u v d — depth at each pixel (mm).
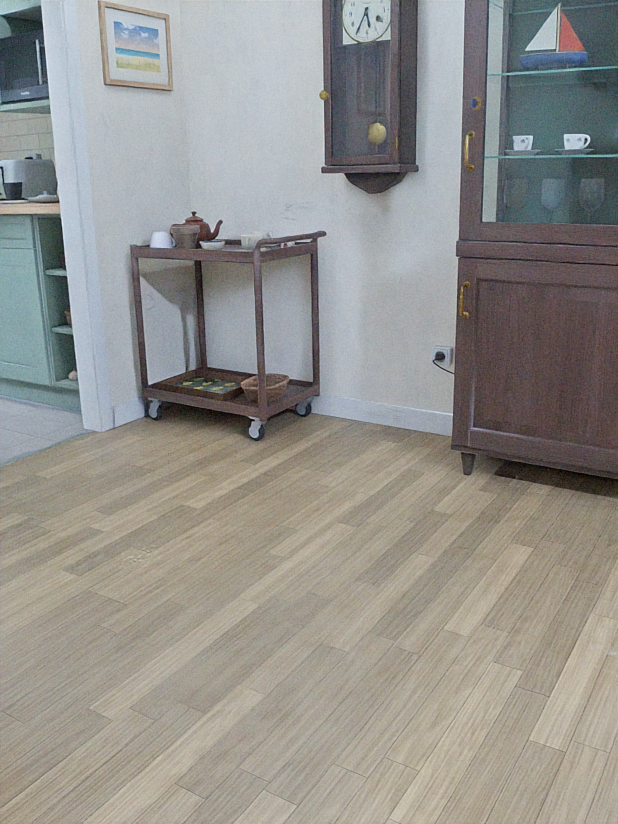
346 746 1379
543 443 2377
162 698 1518
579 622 1740
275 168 3106
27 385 3524
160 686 1555
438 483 2542
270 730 1424
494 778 1292
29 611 1834
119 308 3117
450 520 2272
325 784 1291
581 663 1593
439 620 1766
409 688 1533
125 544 2166
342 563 2038
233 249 3057
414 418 3052
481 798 1251
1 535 2232
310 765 1335
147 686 1555
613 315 2164
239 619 1789
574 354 2254
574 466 2355
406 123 2672
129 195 3072
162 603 1862
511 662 1605
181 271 3402
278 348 3336
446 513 2319
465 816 1215
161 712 1478
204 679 1575
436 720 1440
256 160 3145
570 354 2260
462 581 1932
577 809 1219
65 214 2905
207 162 3280
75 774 1320
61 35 2682
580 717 1432
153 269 3250
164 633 1739
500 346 2371
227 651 1668
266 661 1631
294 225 3129
